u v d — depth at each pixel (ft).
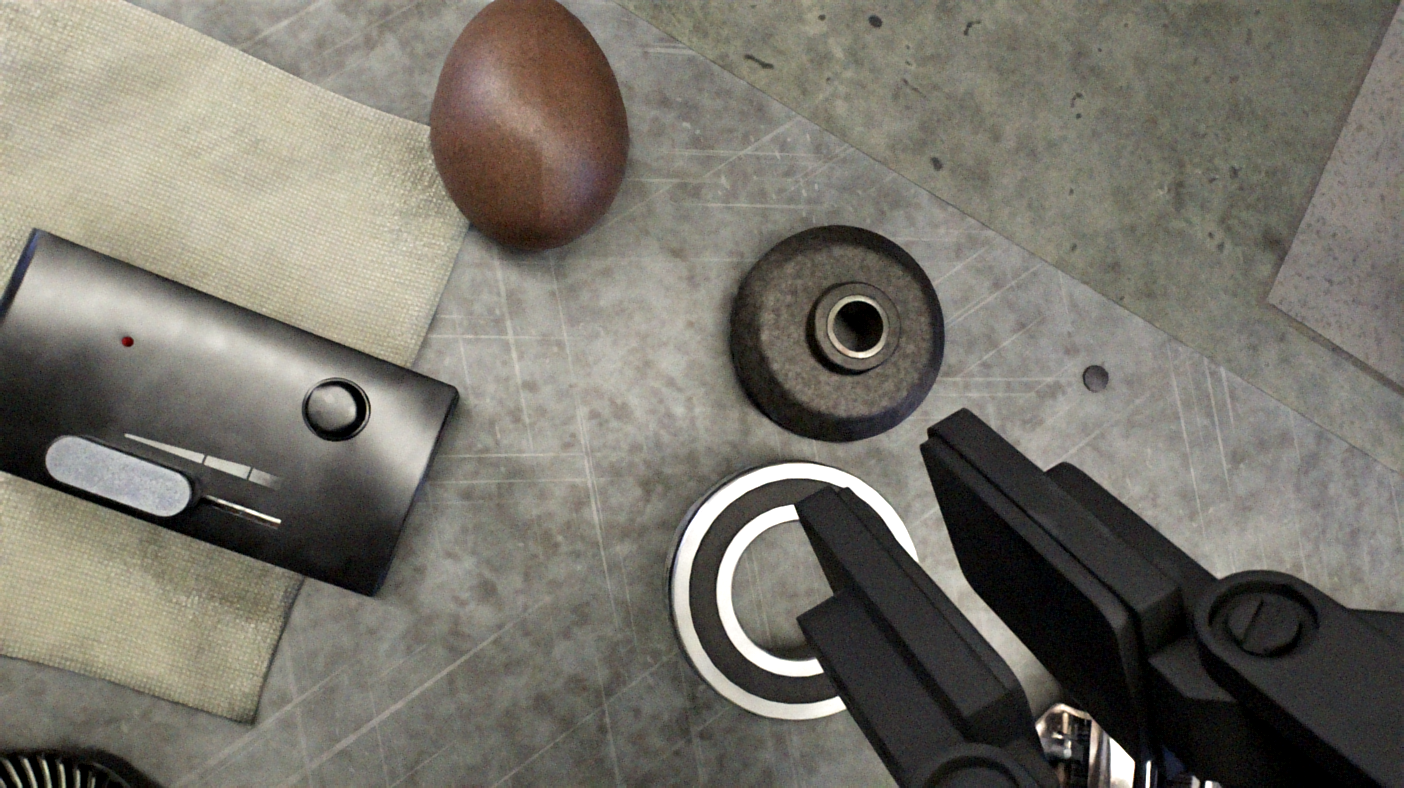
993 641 1.232
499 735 1.117
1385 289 4.695
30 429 0.958
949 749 0.333
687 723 1.157
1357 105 4.717
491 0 1.157
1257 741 0.341
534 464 1.139
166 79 1.081
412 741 1.099
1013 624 0.458
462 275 1.135
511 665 1.123
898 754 0.358
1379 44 4.763
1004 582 0.435
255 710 1.071
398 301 1.115
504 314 1.141
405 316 1.116
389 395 1.024
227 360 0.996
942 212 1.248
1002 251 1.261
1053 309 1.270
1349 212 4.678
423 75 1.138
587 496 1.148
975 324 1.249
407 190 1.123
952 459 0.422
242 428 0.996
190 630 1.059
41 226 1.053
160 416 0.981
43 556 1.036
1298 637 0.327
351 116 1.116
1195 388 1.302
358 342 1.105
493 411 1.133
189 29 1.088
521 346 1.143
